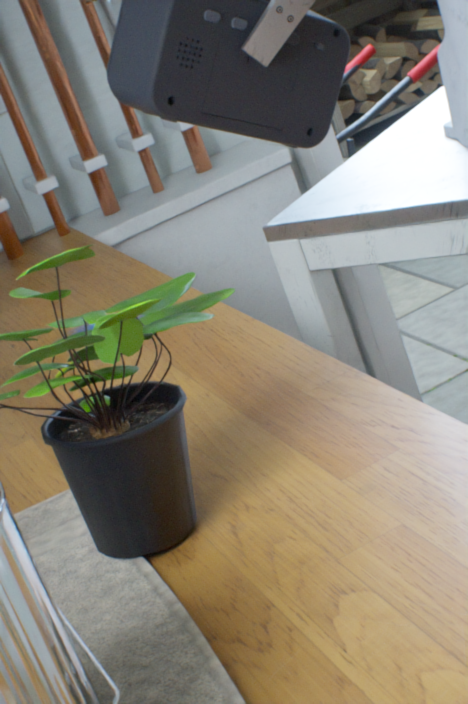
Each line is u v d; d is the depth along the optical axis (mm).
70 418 776
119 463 737
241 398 941
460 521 687
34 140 1628
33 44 1603
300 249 1187
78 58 1627
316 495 769
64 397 1074
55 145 1639
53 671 505
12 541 502
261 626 664
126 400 809
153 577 740
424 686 575
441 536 680
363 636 625
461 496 710
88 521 769
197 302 816
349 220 1139
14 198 1630
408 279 3712
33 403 1088
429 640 604
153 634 685
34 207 1641
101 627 710
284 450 839
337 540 714
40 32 1534
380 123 5518
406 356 1868
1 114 1604
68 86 1560
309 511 754
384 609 639
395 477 755
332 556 701
